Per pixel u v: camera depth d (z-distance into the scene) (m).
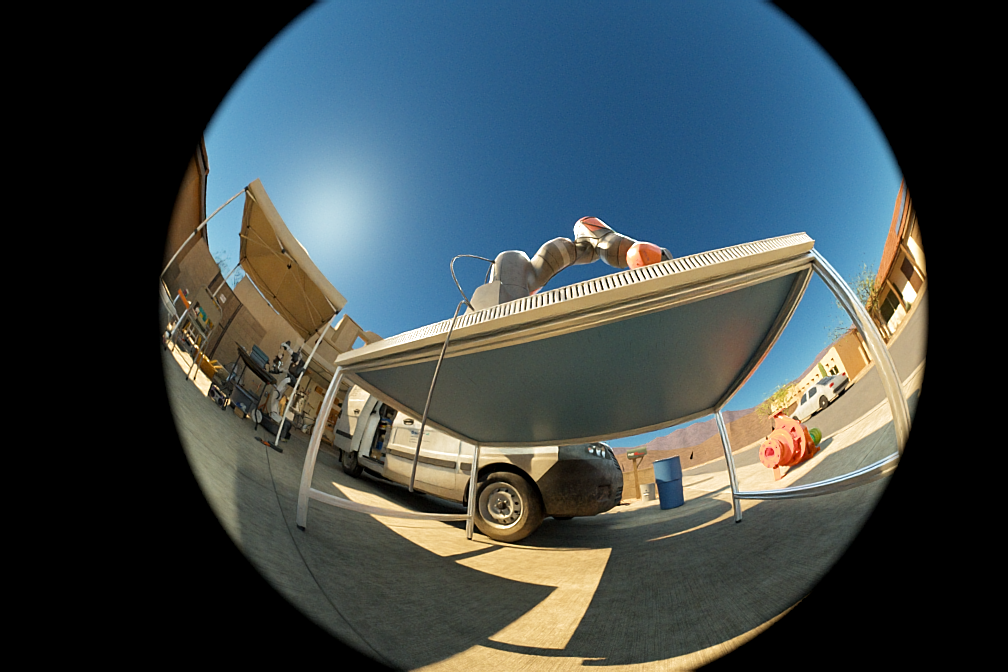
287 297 2.355
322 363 3.867
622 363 0.648
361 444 2.177
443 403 0.945
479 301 0.616
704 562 0.331
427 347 0.576
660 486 1.994
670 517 1.312
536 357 0.621
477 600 0.279
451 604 0.219
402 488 2.933
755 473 1.596
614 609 0.221
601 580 0.449
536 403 0.879
